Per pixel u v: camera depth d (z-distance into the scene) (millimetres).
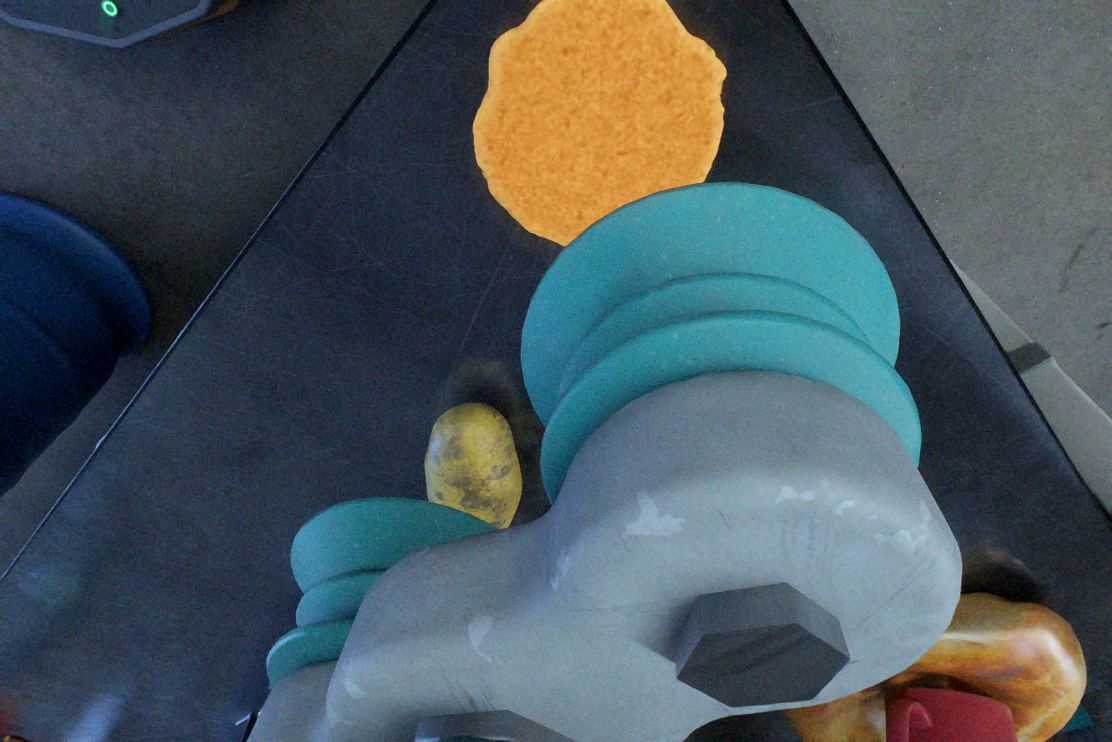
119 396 1608
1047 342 1538
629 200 202
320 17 1042
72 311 1184
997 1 1041
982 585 389
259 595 383
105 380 1320
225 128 1160
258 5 1028
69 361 1163
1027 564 374
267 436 288
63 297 1173
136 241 1312
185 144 1178
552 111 185
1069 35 1077
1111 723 1528
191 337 249
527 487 316
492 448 259
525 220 207
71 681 464
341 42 1068
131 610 394
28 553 350
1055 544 360
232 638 420
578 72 178
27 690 475
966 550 362
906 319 249
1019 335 476
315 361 259
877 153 205
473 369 263
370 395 272
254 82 1108
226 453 296
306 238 221
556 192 201
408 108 192
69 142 1171
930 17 1056
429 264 229
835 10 1048
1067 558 370
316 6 1031
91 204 1255
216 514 328
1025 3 1044
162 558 355
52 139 1167
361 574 62
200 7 810
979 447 302
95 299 1247
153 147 1181
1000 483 321
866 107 1155
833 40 1078
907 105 1153
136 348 1473
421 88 188
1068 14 1055
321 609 63
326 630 56
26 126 1150
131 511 325
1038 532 351
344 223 218
